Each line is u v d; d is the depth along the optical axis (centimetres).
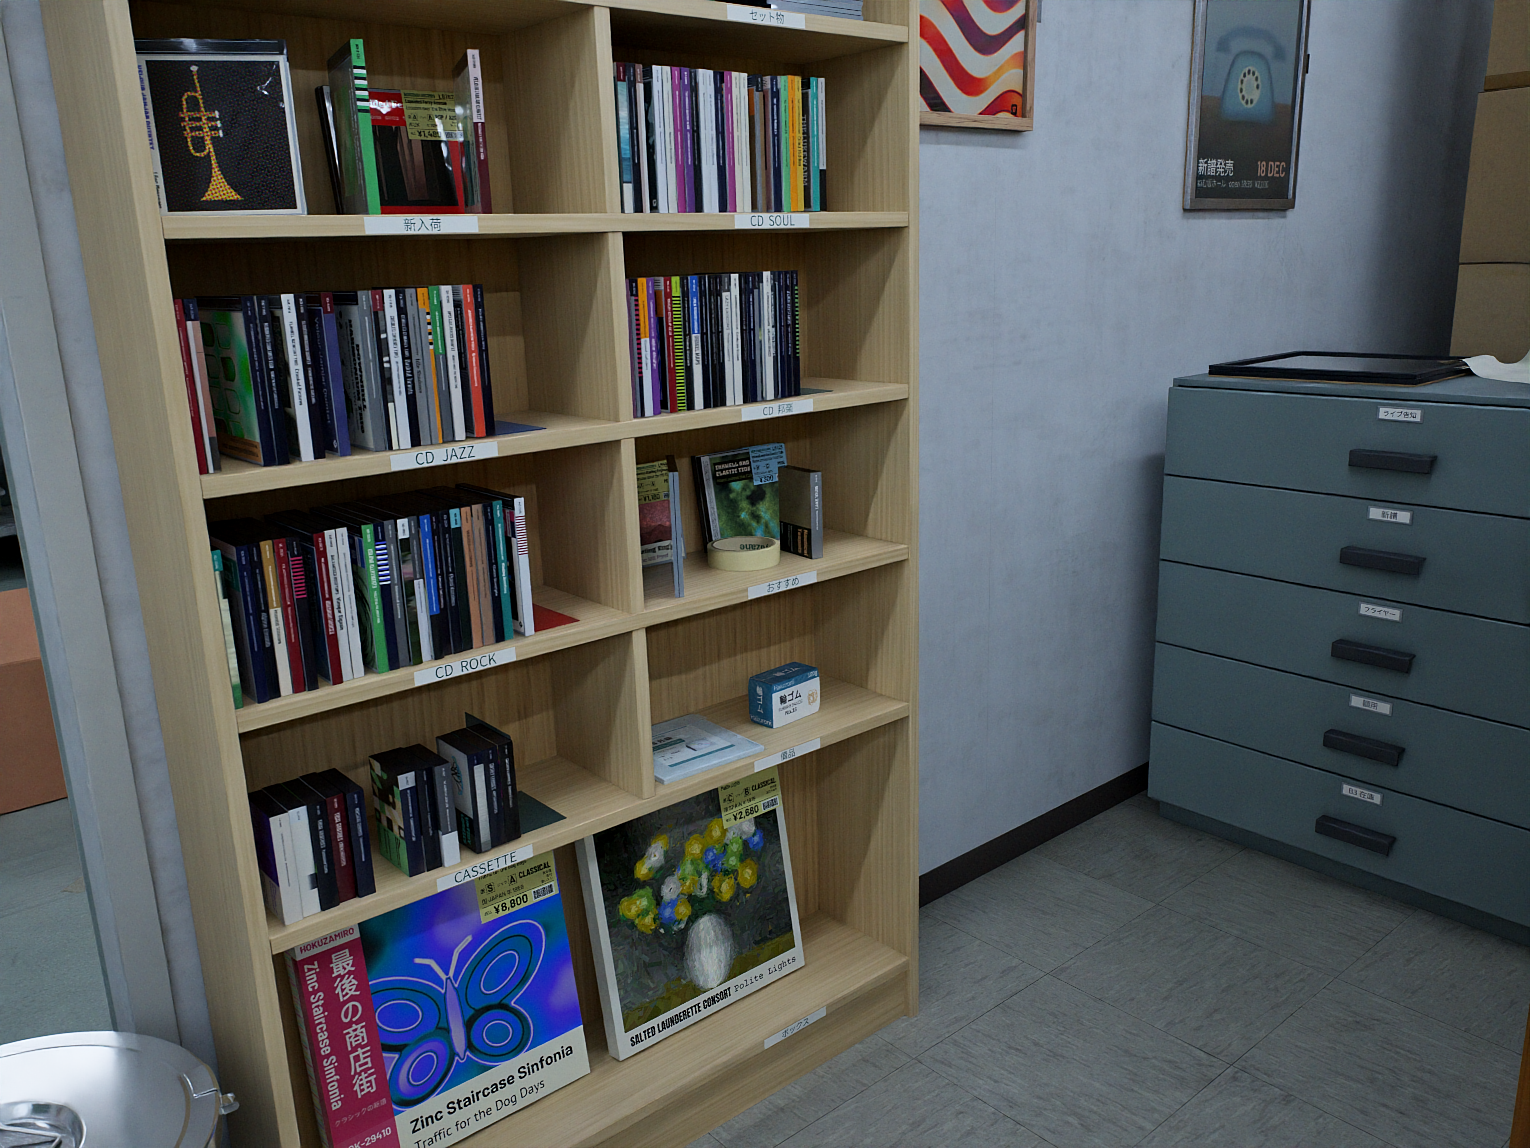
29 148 107.7
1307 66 241.8
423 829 123.7
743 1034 161.0
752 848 168.9
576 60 122.5
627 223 125.0
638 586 134.2
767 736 157.2
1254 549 210.2
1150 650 244.3
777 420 167.8
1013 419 203.5
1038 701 222.3
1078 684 229.7
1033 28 186.7
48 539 113.3
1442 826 195.0
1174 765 230.7
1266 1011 178.5
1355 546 197.0
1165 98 215.4
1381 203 275.2
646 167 127.3
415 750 127.2
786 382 144.4
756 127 135.4
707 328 135.6
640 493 153.0
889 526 163.6
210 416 103.6
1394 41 266.0
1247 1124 155.9
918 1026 177.8
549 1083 150.2
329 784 119.5
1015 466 206.0
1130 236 215.8
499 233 116.2
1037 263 200.5
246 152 105.7
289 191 107.2
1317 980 185.6
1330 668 204.0
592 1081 152.8
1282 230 249.2
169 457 101.6
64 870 233.3
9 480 121.1
